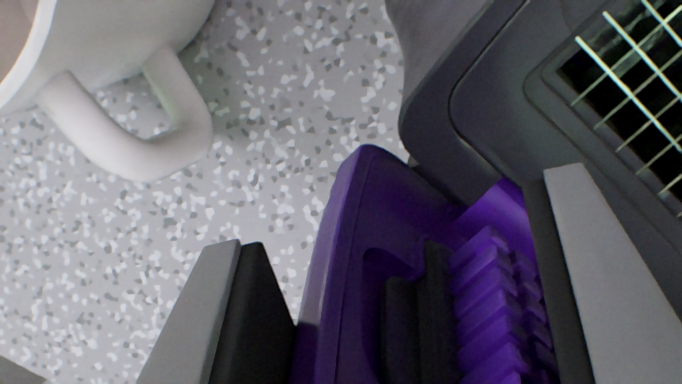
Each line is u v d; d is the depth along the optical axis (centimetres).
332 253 9.3
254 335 7.7
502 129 11.4
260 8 27.3
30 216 32.2
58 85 21.1
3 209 32.4
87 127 21.5
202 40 28.2
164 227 31.0
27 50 19.4
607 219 7.1
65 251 32.4
